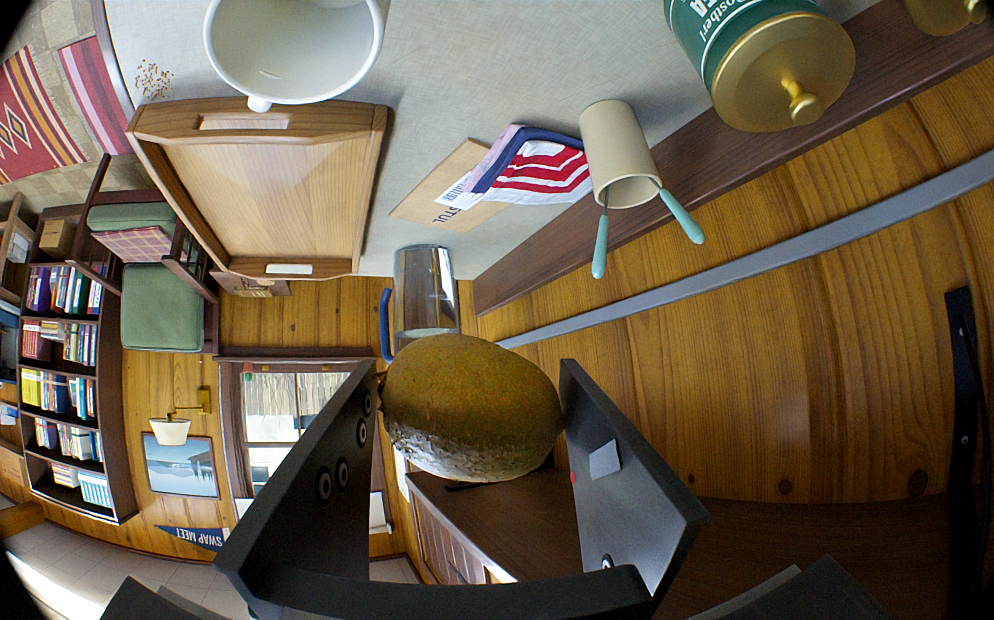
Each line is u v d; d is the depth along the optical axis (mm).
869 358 163
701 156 284
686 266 329
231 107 183
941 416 95
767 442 236
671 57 214
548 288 548
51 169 543
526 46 207
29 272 591
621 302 394
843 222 176
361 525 71
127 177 1016
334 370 1993
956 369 87
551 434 89
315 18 135
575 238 457
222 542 1248
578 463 86
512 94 256
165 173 208
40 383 590
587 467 79
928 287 117
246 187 293
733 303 280
